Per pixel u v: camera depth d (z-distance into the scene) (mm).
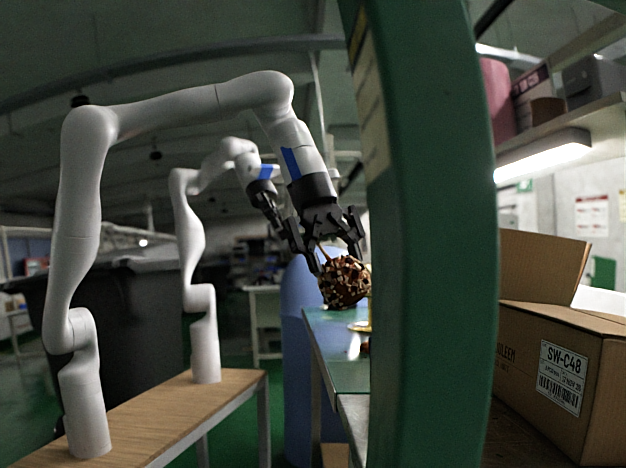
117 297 1998
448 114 160
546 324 366
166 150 6388
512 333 454
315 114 4509
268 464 1690
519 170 674
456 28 130
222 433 2676
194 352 1427
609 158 493
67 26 2443
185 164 8154
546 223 3214
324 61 2939
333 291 630
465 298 205
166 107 571
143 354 2171
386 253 238
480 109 152
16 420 3468
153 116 594
